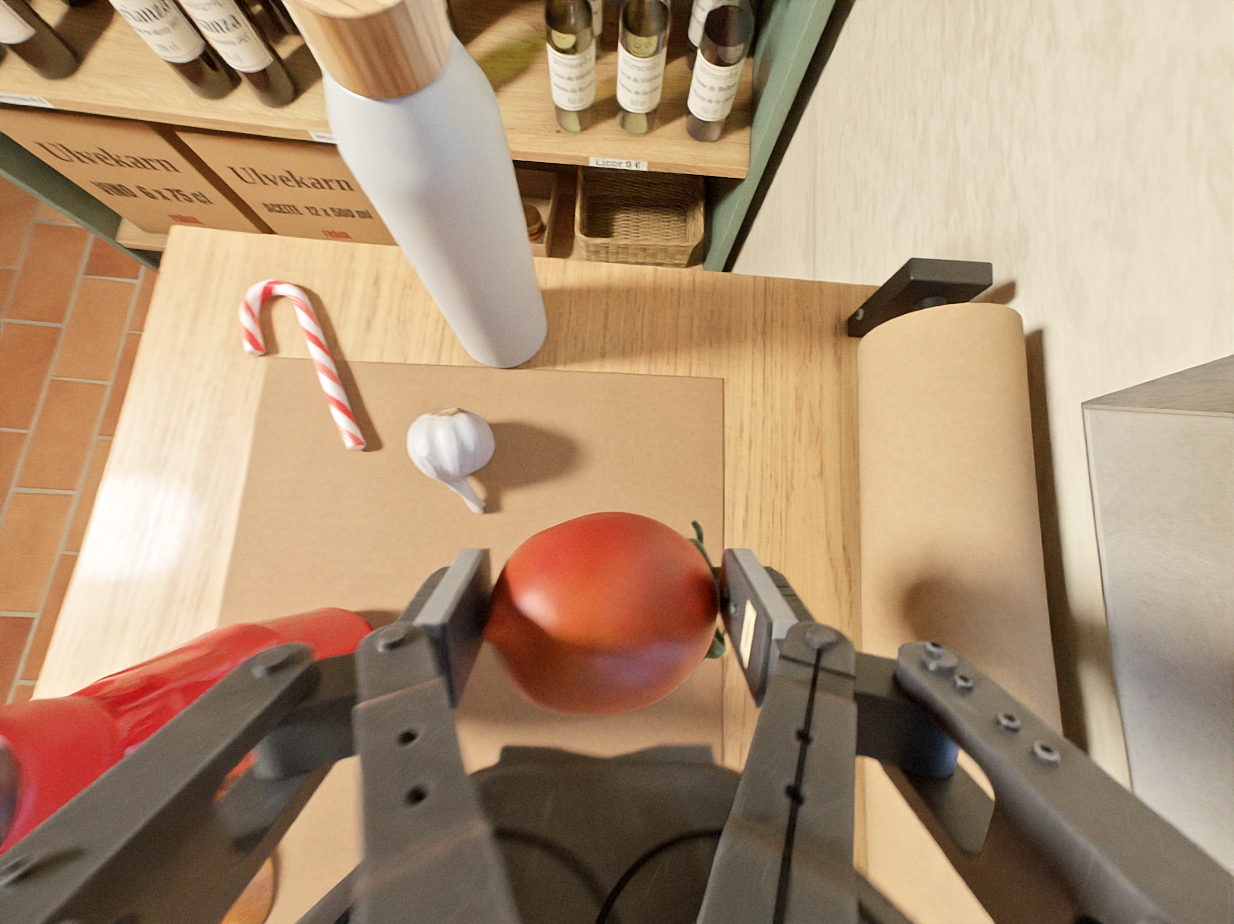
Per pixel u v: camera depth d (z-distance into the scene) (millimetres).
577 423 340
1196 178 218
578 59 688
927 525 244
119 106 800
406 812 52
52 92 800
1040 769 63
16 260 1290
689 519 329
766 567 125
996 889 66
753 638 104
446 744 60
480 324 279
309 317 341
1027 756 65
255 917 280
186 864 62
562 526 126
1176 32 233
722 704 308
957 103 377
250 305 344
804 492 334
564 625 105
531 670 108
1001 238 318
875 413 279
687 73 829
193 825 63
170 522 324
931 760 81
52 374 1235
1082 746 241
